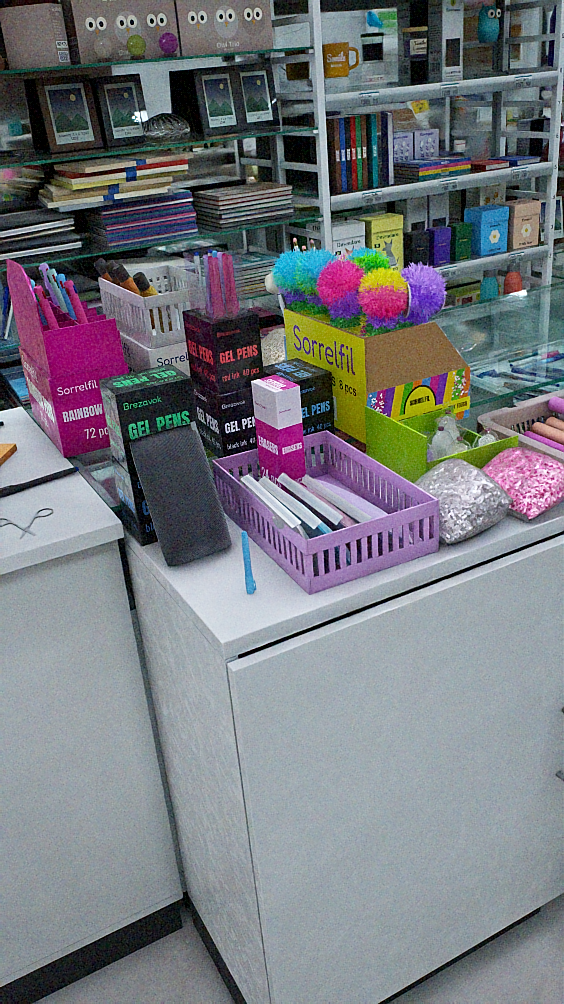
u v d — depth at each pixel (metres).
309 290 1.391
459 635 1.148
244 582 1.100
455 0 2.802
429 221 3.087
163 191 2.390
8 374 2.580
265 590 1.080
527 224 3.090
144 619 1.302
